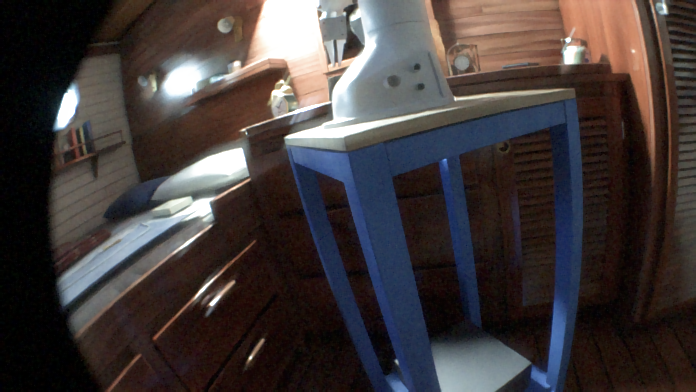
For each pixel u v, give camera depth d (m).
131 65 1.367
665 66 0.551
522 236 0.925
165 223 0.788
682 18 0.491
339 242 1.012
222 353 0.711
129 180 1.547
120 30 1.212
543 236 0.923
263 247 1.038
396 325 0.365
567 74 0.738
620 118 0.752
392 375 0.859
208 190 1.105
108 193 1.355
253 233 0.994
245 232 0.947
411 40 0.449
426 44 0.461
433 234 0.958
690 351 0.700
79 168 1.109
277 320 1.005
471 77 0.781
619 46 0.692
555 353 0.647
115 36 1.230
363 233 0.339
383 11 0.432
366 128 0.317
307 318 1.189
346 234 0.998
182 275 0.655
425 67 0.457
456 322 1.069
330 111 0.862
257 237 1.013
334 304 1.112
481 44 1.171
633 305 0.848
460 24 1.151
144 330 0.494
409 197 0.936
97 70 1.163
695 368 0.630
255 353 0.812
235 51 1.293
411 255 0.993
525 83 0.765
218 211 0.832
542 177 0.863
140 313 0.494
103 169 1.314
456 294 1.025
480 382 0.664
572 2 0.901
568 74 0.738
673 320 0.864
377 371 0.809
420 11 0.447
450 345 0.807
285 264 1.105
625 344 0.878
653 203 0.702
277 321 1.004
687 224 0.683
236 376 0.735
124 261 0.516
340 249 1.021
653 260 0.760
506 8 1.096
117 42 1.287
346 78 0.449
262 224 1.052
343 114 0.455
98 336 0.359
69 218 1.019
